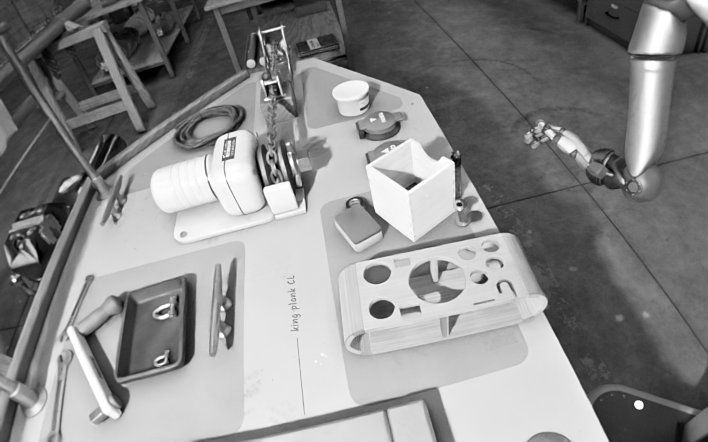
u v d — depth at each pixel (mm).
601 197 1894
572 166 2069
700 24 2583
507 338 654
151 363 713
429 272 768
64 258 941
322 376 658
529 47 3056
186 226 945
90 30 2574
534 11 3564
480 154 2238
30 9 5913
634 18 2618
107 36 2709
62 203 1701
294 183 936
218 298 746
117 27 5777
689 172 1915
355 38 3629
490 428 563
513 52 3027
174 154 1200
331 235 870
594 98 2467
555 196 1943
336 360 675
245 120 1266
